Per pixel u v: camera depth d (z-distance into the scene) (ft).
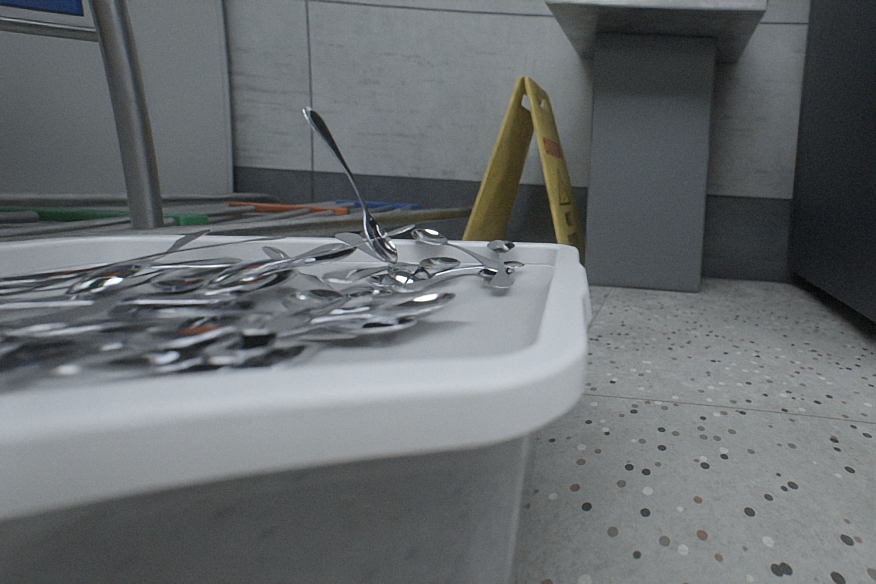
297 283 1.163
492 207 3.960
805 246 3.952
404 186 4.778
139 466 0.405
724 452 1.523
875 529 1.244
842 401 1.971
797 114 4.463
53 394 0.439
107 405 0.416
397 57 4.682
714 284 4.298
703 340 2.641
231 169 4.795
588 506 1.238
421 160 4.746
